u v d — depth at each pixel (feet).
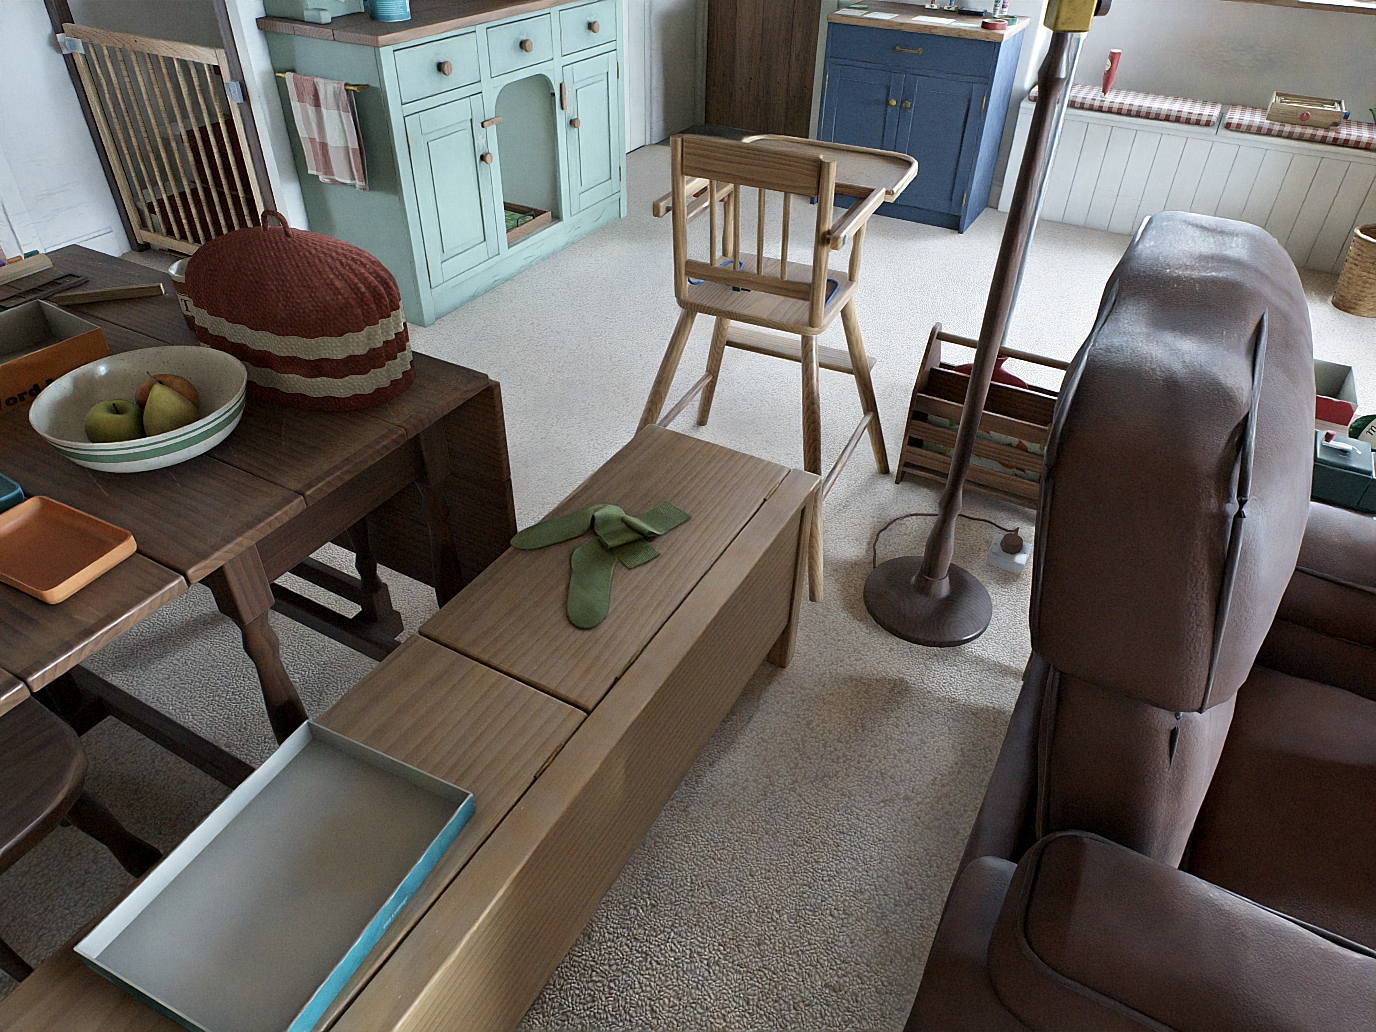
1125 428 2.261
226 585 3.522
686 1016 4.359
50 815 3.508
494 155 10.116
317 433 3.864
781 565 5.312
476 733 3.815
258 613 3.679
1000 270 5.115
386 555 5.627
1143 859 2.780
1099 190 12.572
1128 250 3.227
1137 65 12.839
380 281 3.928
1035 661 4.460
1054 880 2.735
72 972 3.002
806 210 13.217
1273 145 11.338
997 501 7.694
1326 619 3.995
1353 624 3.947
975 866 3.094
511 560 4.693
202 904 3.186
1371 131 11.051
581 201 11.832
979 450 7.308
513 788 3.606
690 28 15.551
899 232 12.599
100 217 11.107
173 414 3.541
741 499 5.149
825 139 12.819
